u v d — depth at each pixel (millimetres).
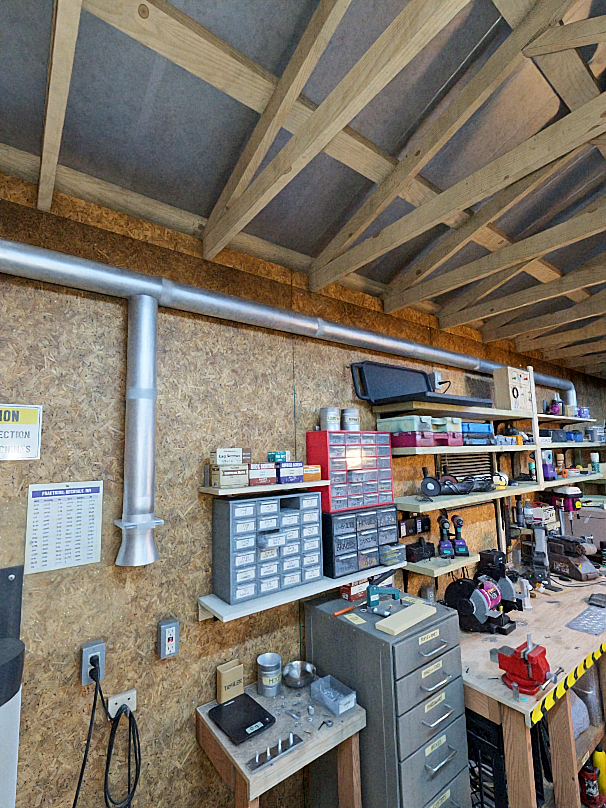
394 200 1830
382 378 2296
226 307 1604
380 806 1373
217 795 1485
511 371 2716
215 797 1480
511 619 2159
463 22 1231
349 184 1697
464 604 1997
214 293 1578
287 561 1688
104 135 1314
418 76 1350
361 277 2291
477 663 1726
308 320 1865
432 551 2403
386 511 2039
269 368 1849
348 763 1428
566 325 3603
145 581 1413
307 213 1794
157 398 1511
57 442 1294
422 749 1400
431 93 1412
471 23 1238
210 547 1576
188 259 1655
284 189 1652
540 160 1165
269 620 1702
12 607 1168
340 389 2120
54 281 1271
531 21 1202
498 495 2437
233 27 1124
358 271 2255
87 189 1433
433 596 2331
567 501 3148
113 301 1451
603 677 2127
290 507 1724
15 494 1211
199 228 1697
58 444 1295
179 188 1548
